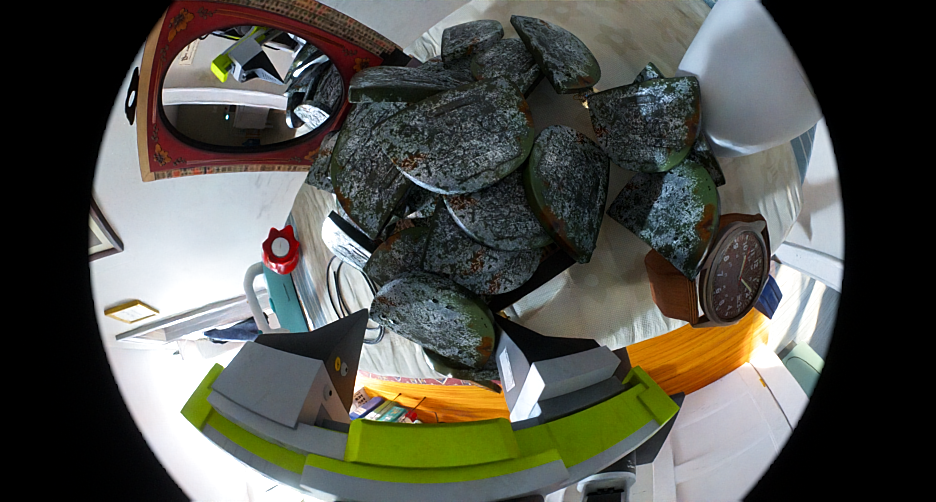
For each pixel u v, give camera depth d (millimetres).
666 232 67
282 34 55
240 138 88
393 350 250
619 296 127
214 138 67
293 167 158
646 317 115
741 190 64
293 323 409
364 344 284
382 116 90
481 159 83
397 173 93
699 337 627
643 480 361
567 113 125
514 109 86
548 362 66
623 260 124
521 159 86
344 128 101
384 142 81
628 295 123
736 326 476
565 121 127
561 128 97
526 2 111
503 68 104
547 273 116
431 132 81
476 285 107
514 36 123
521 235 91
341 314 302
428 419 1721
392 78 78
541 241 93
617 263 126
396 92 75
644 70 62
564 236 86
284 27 50
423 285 95
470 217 90
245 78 59
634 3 65
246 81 61
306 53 80
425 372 226
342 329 81
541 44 89
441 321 102
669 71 77
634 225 89
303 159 152
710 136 51
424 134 81
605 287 131
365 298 257
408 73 88
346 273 270
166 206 113
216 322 931
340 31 84
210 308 586
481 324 97
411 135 81
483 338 101
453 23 143
